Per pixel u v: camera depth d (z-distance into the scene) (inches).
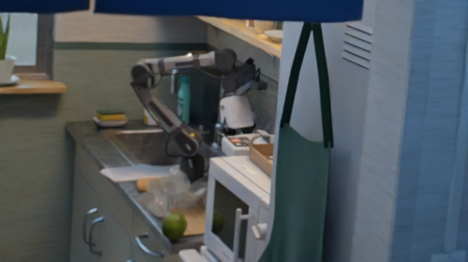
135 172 129.19
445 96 64.97
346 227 75.09
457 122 65.87
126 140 148.28
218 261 103.20
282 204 81.95
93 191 142.33
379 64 66.09
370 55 67.16
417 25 62.43
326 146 74.84
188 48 159.10
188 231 110.20
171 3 56.66
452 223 66.70
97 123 149.10
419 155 64.39
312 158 77.43
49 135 150.34
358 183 68.51
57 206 153.00
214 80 157.20
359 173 68.40
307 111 81.12
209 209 104.77
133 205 119.03
